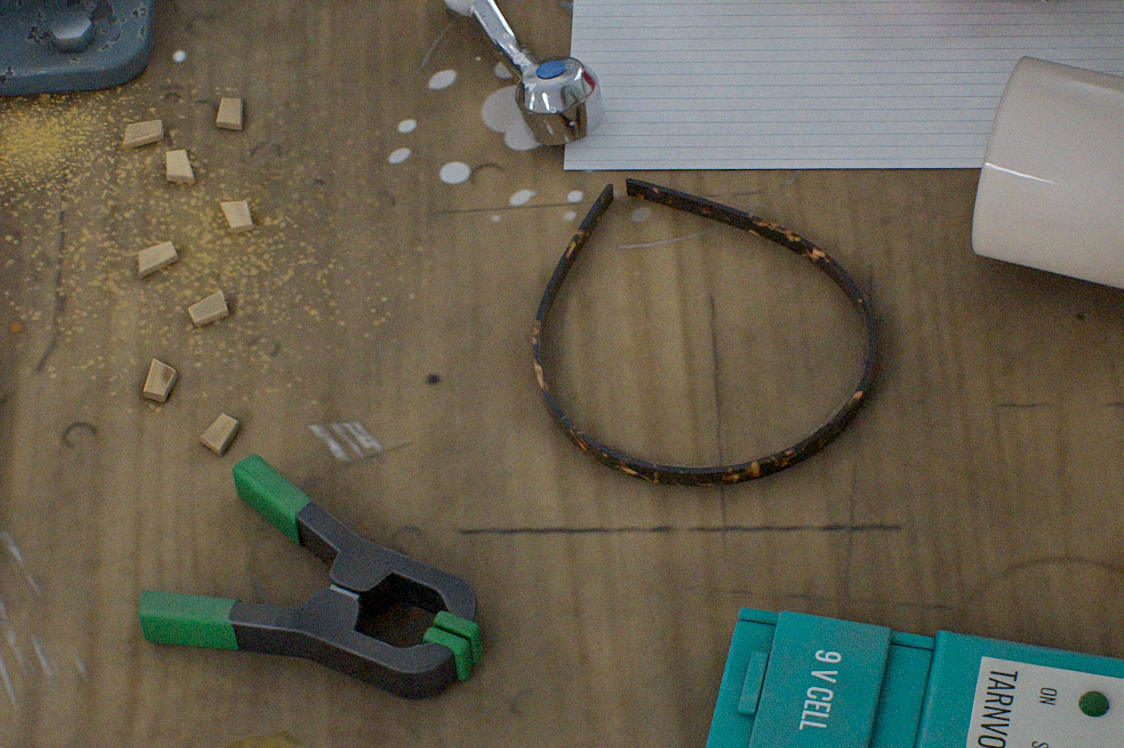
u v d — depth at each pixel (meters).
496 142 1.172
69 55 1.195
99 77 1.194
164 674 1.018
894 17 1.204
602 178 1.156
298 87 1.197
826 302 1.110
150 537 1.056
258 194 1.160
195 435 1.085
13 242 1.151
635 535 1.046
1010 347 1.092
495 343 1.105
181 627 1.014
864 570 1.031
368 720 1.002
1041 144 1.059
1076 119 1.059
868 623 1.017
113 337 1.117
